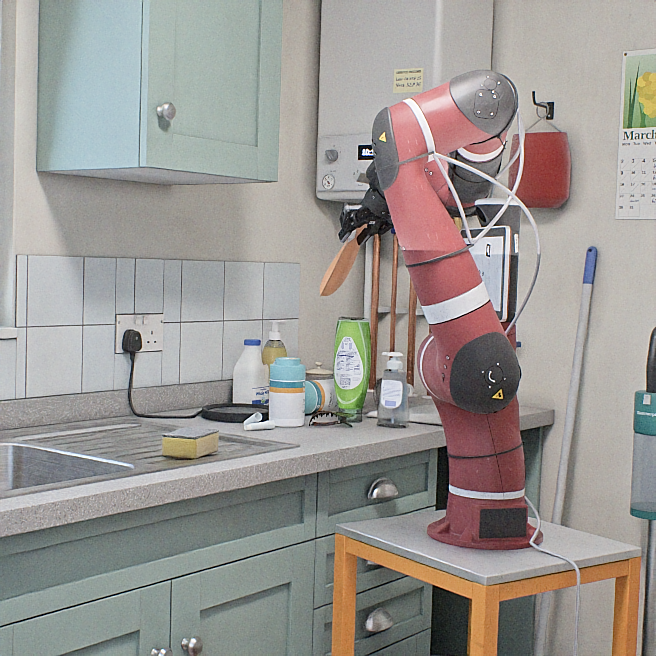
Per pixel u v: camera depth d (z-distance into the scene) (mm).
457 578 1848
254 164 2435
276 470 2088
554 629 3010
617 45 2853
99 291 2539
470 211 2144
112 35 2229
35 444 2167
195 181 2549
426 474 2588
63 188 2446
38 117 2375
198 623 2005
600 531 2922
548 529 2130
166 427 2441
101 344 2554
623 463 2878
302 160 3086
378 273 3245
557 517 2824
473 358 1786
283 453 2168
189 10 2263
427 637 2627
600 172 2891
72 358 2490
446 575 1870
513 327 2018
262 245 2977
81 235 2494
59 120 2334
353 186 3009
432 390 1944
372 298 3250
